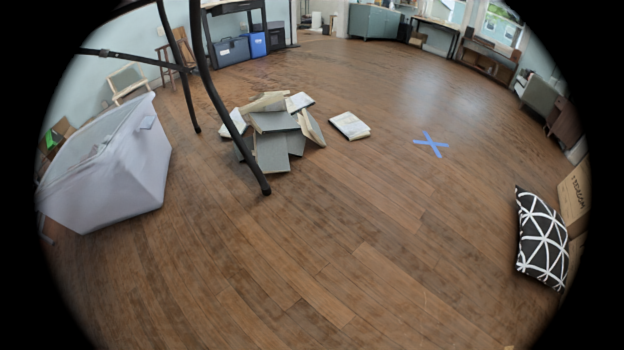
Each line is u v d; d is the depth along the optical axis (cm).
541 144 94.8
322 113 89.4
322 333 35.9
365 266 46.2
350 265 46.5
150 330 30.9
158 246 47.3
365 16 215.3
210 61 153.2
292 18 185.7
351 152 72.0
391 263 46.4
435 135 82.0
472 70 234.9
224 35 154.2
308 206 57.4
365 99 100.8
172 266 44.0
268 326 36.6
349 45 217.9
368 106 95.5
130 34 81.8
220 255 47.4
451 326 33.5
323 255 48.3
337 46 207.6
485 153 76.4
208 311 37.6
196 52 30.3
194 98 109.2
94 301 30.4
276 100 63.6
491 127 95.6
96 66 75.8
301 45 209.3
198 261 45.8
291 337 35.2
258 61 157.7
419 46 279.6
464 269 43.2
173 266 44.0
